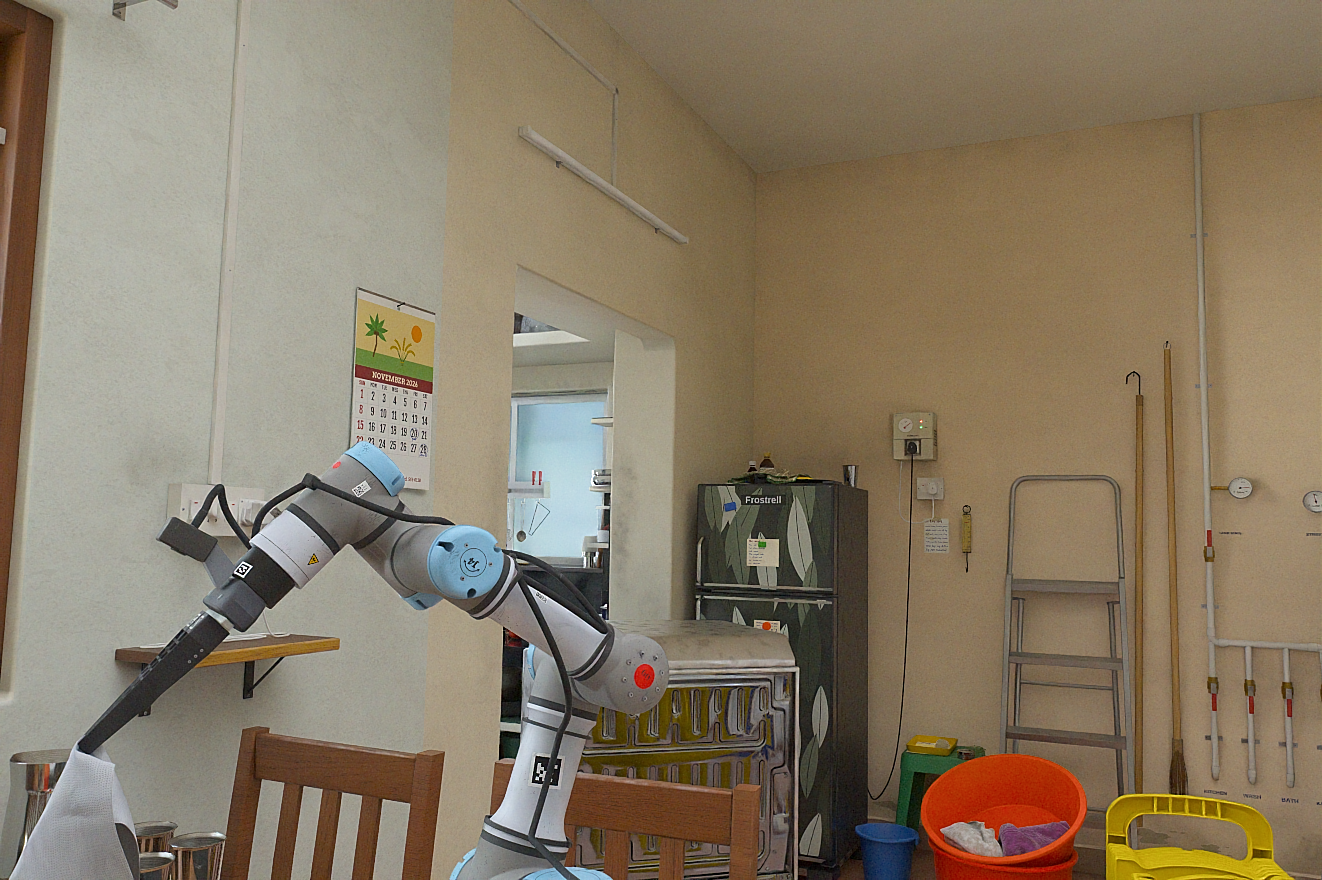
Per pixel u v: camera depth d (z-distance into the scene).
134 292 1.773
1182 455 3.968
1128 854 1.883
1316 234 3.851
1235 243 3.961
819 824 3.609
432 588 0.885
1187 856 1.877
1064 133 4.266
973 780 3.685
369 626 2.305
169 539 0.863
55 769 1.405
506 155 2.860
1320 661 3.680
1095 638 4.035
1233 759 3.801
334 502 0.926
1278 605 3.788
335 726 2.200
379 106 2.372
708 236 4.251
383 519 0.948
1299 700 3.733
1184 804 1.938
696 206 4.137
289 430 2.096
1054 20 3.368
